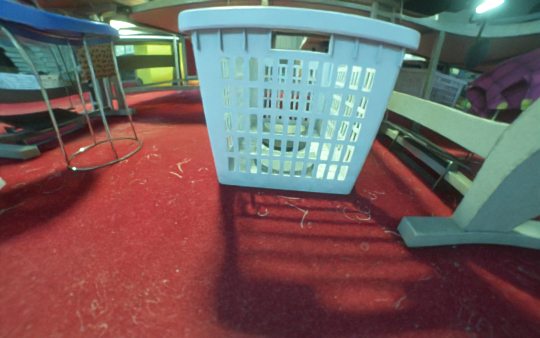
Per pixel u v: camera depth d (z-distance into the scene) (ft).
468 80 8.900
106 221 1.129
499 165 0.756
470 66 1.585
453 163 1.495
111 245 0.967
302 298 0.806
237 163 1.502
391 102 1.998
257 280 0.885
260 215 1.311
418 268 0.908
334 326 0.685
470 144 0.949
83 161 1.870
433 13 1.862
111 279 0.784
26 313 0.605
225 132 1.358
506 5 16.796
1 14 1.017
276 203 1.437
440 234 0.948
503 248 0.976
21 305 0.626
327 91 1.129
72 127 3.130
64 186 1.415
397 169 2.050
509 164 0.715
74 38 1.621
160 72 9.848
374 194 1.585
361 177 1.847
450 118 1.130
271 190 1.587
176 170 1.805
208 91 1.199
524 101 1.393
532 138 0.657
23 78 10.351
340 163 1.411
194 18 0.899
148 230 1.112
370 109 1.158
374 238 1.137
